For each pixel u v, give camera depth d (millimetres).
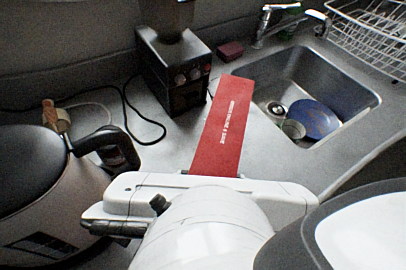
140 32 496
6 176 241
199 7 641
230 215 106
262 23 725
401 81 744
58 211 271
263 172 519
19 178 241
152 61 491
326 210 63
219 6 680
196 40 501
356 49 883
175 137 550
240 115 337
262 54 793
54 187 251
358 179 1557
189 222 101
